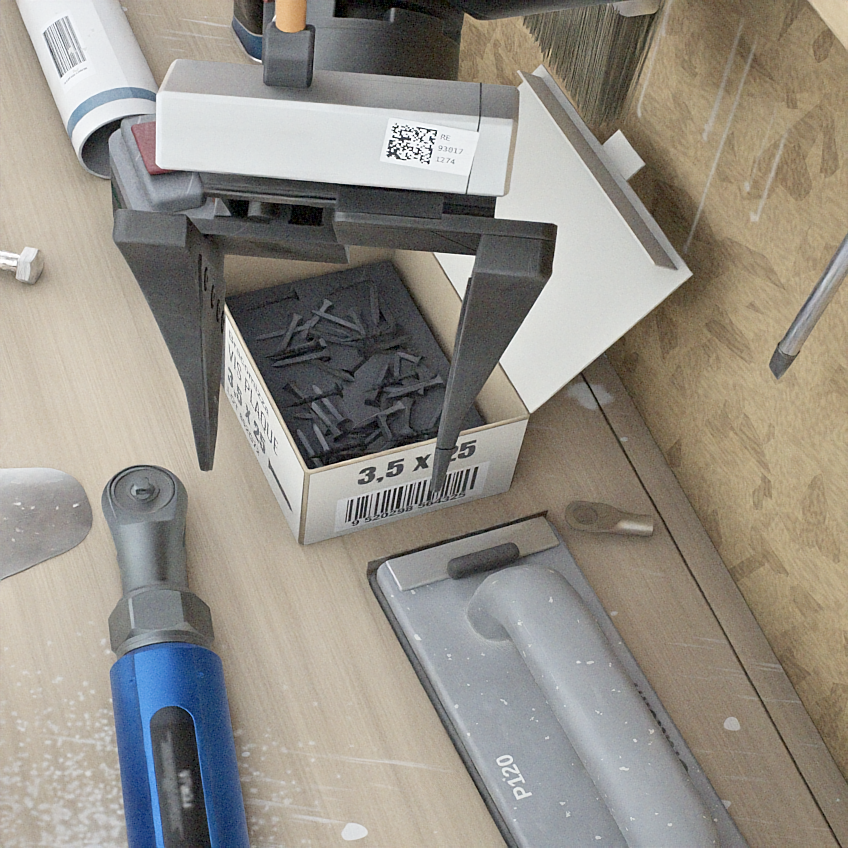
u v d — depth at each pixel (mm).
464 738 712
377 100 474
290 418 793
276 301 823
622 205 727
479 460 772
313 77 485
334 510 764
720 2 669
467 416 799
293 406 787
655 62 734
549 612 690
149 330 854
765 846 701
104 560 771
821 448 678
